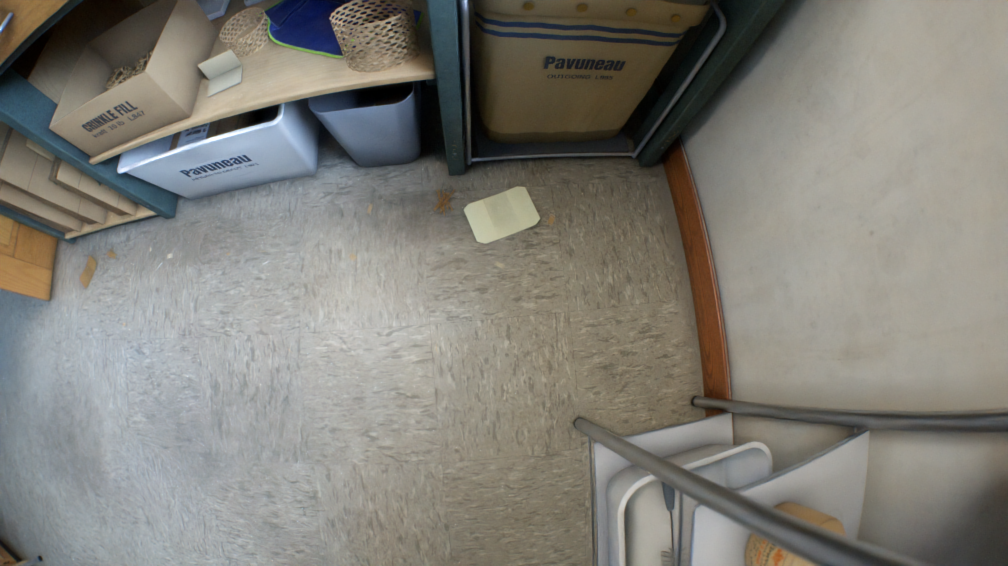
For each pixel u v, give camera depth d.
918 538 0.166
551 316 0.843
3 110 0.289
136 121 0.518
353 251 0.879
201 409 0.801
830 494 0.289
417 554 0.733
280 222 0.898
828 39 0.322
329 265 0.873
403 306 0.851
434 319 0.845
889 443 0.277
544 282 0.859
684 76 0.631
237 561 0.715
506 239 0.880
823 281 0.441
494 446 0.786
